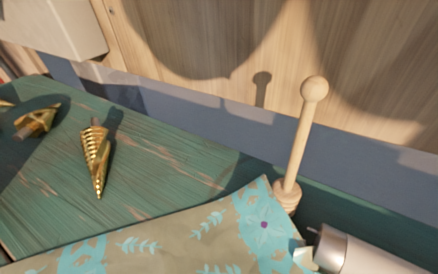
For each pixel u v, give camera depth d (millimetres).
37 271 141
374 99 129
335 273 117
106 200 180
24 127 235
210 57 178
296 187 147
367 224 150
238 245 143
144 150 224
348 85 133
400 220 151
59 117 287
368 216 154
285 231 135
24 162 223
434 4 96
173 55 201
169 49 199
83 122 273
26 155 232
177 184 188
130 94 521
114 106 298
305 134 111
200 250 143
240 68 169
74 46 219
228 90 189
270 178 185
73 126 268
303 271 123
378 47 114
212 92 201
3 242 160
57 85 366
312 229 136
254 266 132
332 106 146
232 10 145
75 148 235
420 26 102
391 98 124
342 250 116
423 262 132
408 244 139
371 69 121
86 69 447
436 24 99
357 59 122
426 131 125
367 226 149
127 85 506
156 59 217
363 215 155
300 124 108
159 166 205
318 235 132
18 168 217
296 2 122
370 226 149
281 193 144
